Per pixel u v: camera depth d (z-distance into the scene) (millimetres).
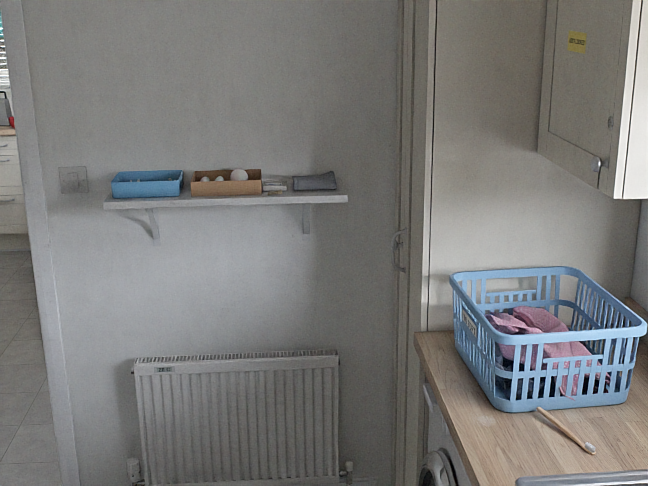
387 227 2659
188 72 2460
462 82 2040
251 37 2441
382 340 2784
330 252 2672
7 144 5556
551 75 1975
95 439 2822
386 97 2528
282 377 2701
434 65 2025
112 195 2376
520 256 2198
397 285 2650
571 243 2197
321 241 2658
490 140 2092
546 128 2025
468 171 2113
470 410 1825
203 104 2493
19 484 3089
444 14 1986
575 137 1845
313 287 2704
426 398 2188
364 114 2539
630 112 1602
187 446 2756
